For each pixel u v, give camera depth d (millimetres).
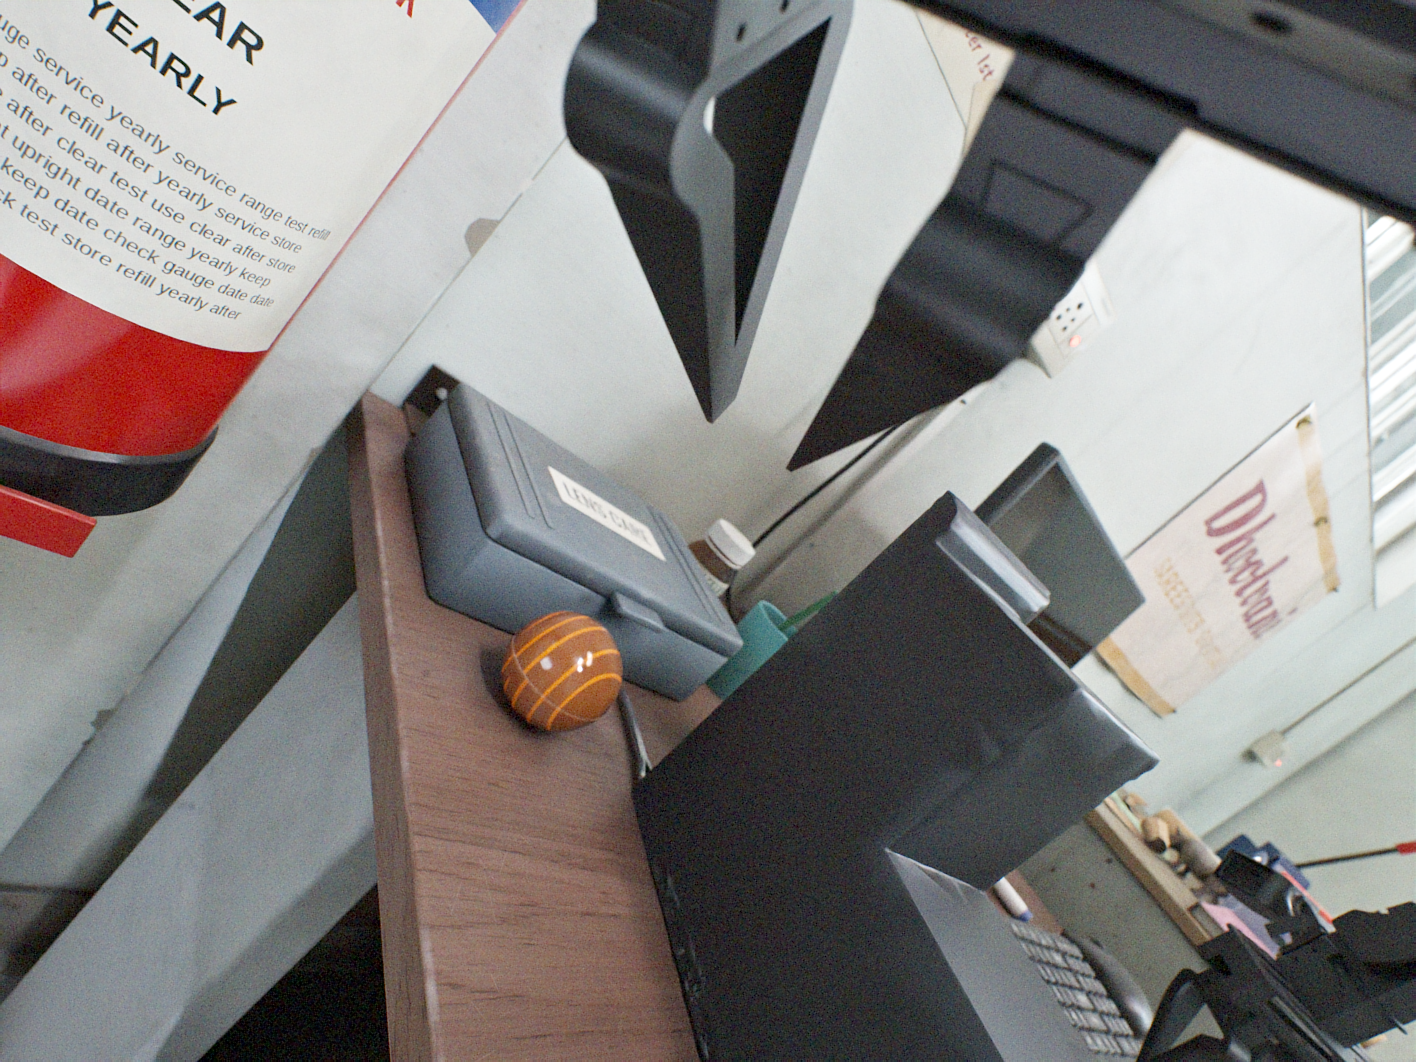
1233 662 1588
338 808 399
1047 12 74
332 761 424
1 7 213
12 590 474
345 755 417
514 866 304
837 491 816
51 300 248
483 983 254
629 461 688
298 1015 581
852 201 608
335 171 268
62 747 560
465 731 344
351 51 241
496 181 430
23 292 245
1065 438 906
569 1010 272
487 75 397
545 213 527
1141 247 757
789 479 778
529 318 570
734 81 104
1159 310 825
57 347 257
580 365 610
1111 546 779
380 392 563
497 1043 242
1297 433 1090
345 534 627
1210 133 76
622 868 354
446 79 276
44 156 227
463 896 275
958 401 782
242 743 518
